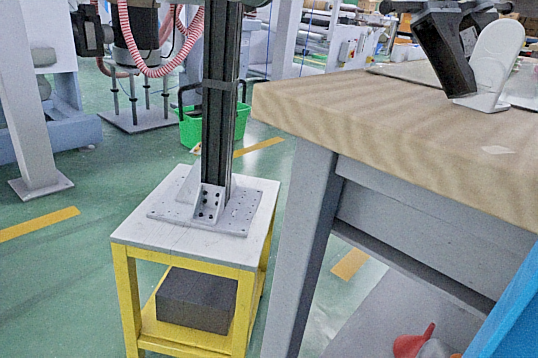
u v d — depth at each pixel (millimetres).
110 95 2987
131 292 767
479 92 320
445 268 338
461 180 221
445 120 278
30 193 1547
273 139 2510
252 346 1016
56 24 1765
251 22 2586
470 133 253
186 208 792
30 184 1543
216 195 772
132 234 704
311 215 358
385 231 371
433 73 483
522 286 141
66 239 1327
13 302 1053
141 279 1193
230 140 736
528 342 173
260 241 732
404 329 910
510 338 178
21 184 1602
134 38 2159
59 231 1362
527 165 208
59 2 1737
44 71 1808
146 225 735
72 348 947
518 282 152
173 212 772
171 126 2505
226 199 809
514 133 267
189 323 871
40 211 1460
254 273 670
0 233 1313
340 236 397
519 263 293
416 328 918
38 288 1110
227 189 799
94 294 1115
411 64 543
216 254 680
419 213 339
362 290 1271
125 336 846
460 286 341
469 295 331
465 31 336
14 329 976
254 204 841
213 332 872
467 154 215
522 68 692
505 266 301
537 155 226
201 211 778
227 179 781
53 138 1820
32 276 1150
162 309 864
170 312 864
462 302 323
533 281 133
